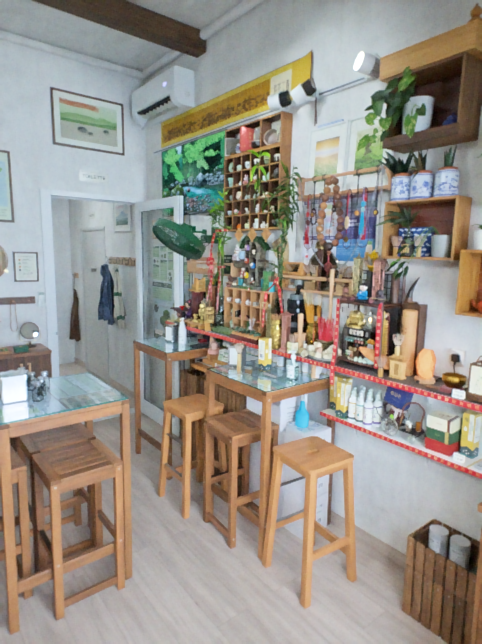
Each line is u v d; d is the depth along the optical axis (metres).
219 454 3.240
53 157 4.191
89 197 4.418
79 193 4.354
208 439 2.933
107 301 5.658
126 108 4.559
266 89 3.207
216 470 3.526
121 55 4.209
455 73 2.145
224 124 3.626
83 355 6.912
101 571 2.555
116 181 4.590
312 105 2.888
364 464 2.788
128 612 2.272
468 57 1.959
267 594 2.404
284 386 2.617
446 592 2.113
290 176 3.087
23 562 2.313
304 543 2.305
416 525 2.535
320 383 2.777
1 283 4.056
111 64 4.346
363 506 2.822
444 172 2.124
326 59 2.771
